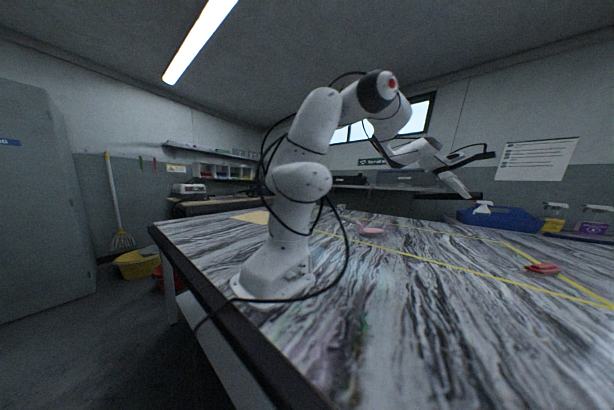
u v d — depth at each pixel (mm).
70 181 1054
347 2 816
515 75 1099
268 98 1788
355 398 169
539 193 1096
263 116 2290
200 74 1420
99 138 1405
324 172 265
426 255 529
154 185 1768
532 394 177
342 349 218
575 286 384
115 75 1399
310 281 356
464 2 798
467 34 963
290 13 879
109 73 1371
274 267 318
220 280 358
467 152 1287
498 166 1192
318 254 507
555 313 297
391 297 324
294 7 848
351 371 193
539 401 172
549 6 802
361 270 422
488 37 977
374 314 279
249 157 2589
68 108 1257
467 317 280
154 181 1762
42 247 948
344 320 265
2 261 857
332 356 209
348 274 401
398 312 286
